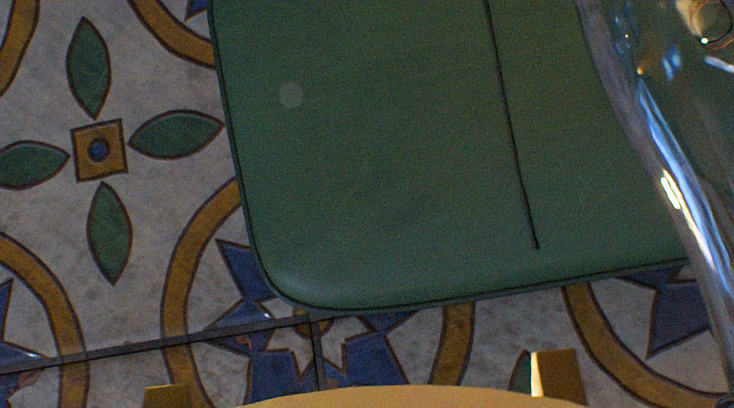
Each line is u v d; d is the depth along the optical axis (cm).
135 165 97.7
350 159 77.2
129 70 98.3
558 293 91.0
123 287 97.3
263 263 79.8
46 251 98.7
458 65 75.3
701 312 89.0
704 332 88.9
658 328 89.5
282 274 79.1
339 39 77.1
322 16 77.3
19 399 98.3
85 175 98.4
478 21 74.9
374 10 76.4
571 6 73.8
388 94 76.4
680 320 89.2
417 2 75.7
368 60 76.7
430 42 75.6
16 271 99.0
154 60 97.9
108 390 97.0
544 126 74.3
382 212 76.9
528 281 76.3
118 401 96.8
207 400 95.4
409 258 76.9
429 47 75.7
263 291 95.1
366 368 93.3
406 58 76.1
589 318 90.4
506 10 74.6
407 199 76.5
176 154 97.1
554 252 75.2
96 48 98.9
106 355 97.2
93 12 99.2
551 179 74.5
